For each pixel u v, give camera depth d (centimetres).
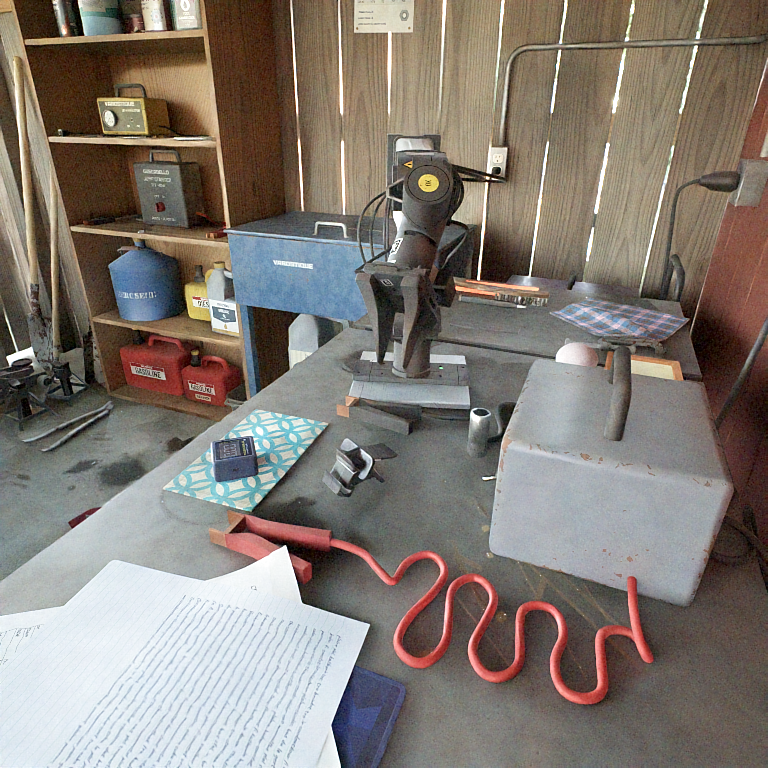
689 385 58.8
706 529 44.6
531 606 49.3
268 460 70.6
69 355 301.4
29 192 255.4
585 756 38.3
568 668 44.4
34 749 38.1
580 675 43.9
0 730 39.3
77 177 221.9
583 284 176.4
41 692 41.9
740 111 155.3
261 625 47.3
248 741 38.5
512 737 39.4
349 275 170.1
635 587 48.1
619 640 46.9
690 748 38.8
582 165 176.1
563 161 177.7
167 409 246.4
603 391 57.2
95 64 220.5
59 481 197.0
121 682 42.5
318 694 41.7
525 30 166.8
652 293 184.1
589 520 48.5
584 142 173.2
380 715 40.5
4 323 287.3
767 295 111.6
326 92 197.6
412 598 50.8
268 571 52.0
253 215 203.8
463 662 44.8
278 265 178.5
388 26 180.6
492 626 48.1
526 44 168.2
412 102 187.9
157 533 58.4
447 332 115.1
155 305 235.2
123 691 41.8
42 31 198.7
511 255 196.7
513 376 95.5
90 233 232.1
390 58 186.5
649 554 47.6
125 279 228.3
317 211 218.7
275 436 76.0
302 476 68.0
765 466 95.1
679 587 47.8
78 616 48.4
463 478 68.0
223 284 212.0
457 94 181.4
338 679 42.9
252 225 187.4
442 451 73.5
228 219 191.4
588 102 168.4
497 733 39.7
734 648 46.3
